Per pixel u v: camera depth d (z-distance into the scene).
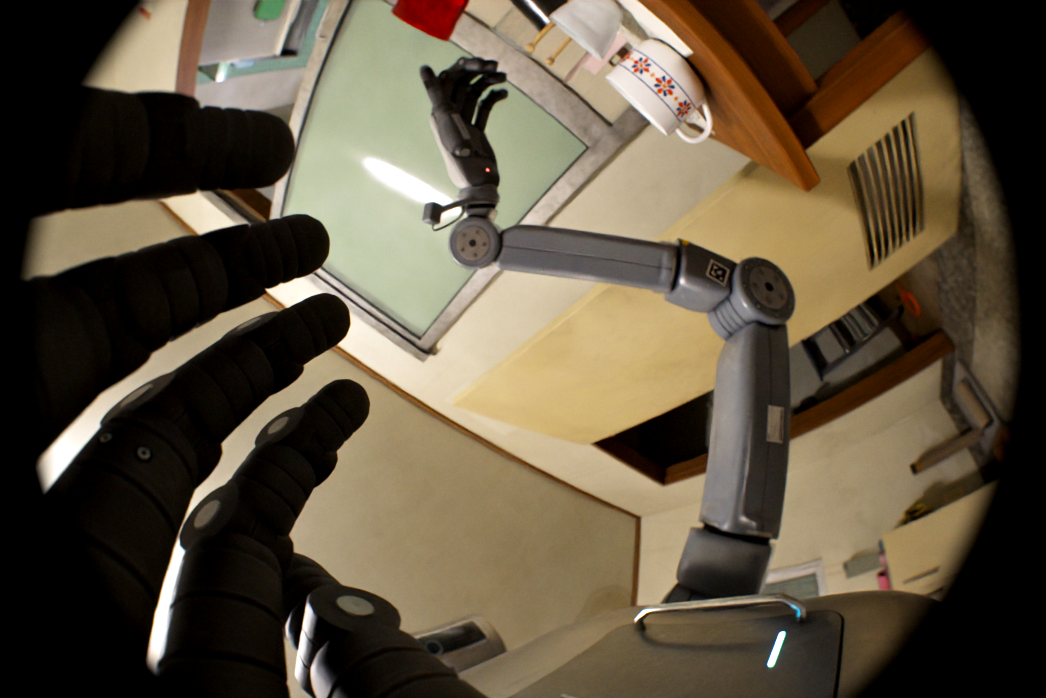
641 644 0.166
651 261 0.430
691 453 2.530
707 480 0.372
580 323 0.943
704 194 0.838
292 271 0.077
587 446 1.851
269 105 2.230
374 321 1.419
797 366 2.098
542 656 0.189
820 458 1.543
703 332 0.966
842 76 0.168
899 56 0.126
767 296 0.383
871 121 0.396
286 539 0.064
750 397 0.344
